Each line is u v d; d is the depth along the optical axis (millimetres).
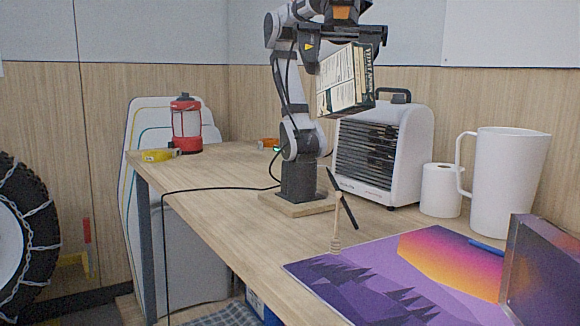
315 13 827
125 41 1948
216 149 1592
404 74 1177
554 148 853
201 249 2017
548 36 829
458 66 1035
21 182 1400
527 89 887
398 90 969
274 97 1831
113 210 2079
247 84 2048
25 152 1833
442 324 517
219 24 2161
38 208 1433
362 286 604
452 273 646
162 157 1375
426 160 944
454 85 1040
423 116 906
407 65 1175
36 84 1802
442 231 813
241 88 2113
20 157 1827
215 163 1364
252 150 1583
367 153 966
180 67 2103
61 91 1856
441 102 1079
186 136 1481
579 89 803
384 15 1218
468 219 889
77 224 2005
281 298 577
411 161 913
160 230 1890
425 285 609
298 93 965
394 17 1186
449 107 1060
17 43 1737
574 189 829
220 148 1613
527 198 766
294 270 648
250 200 993
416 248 734
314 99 1570
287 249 730
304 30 656
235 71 2153
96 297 2116
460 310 547
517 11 876
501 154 750
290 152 907
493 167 764
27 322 1973
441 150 1095
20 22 1728
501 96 939
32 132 1831
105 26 1892
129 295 2182
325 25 665
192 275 2021
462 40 994
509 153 743
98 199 2031
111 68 1941
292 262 675
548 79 849
